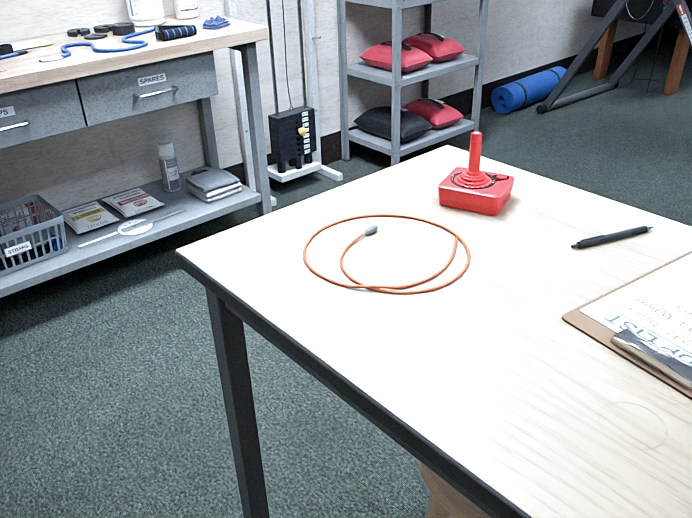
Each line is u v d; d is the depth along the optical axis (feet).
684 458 1.900
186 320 6.813
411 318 2.541
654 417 2.046
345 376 2.258
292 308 2.624
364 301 2.652
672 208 8.698
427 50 9.703
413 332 2.463
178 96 6.660
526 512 1.758
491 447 1.960
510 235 3.093
